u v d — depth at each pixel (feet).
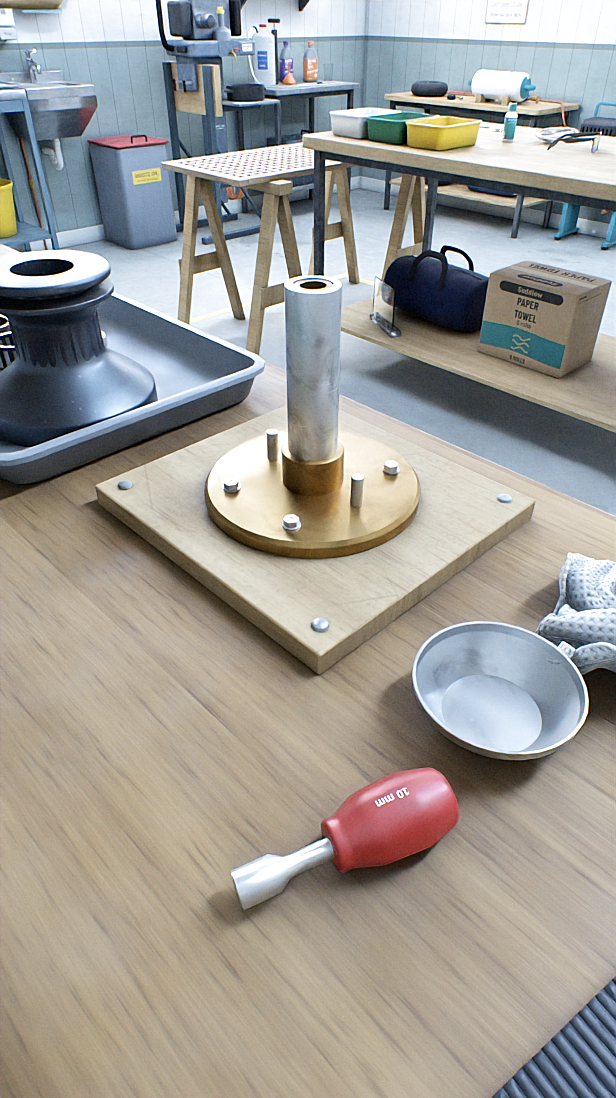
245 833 1.122
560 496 1.906
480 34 15.543
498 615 1.529
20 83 12.542
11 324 2.021
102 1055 0.885
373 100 18.171
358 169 19.361
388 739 1.267
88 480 1.955
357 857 1.023
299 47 16.405
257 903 1.003
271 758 1.234
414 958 0.976
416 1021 0.916
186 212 9.890
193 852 1.096
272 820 1.140
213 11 13.363
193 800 1.168
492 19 15.206
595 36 13.976
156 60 14.254
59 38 12.873
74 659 1.418
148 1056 0.884
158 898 1.039
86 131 13.912
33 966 0.966
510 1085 0.854
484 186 6.965
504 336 8.255
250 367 2.258
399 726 1.291
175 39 14.335
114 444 2.030
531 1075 0.862
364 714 1.312
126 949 0.983
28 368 2.067
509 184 6.773
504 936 1.000
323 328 1.475
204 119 14.311
